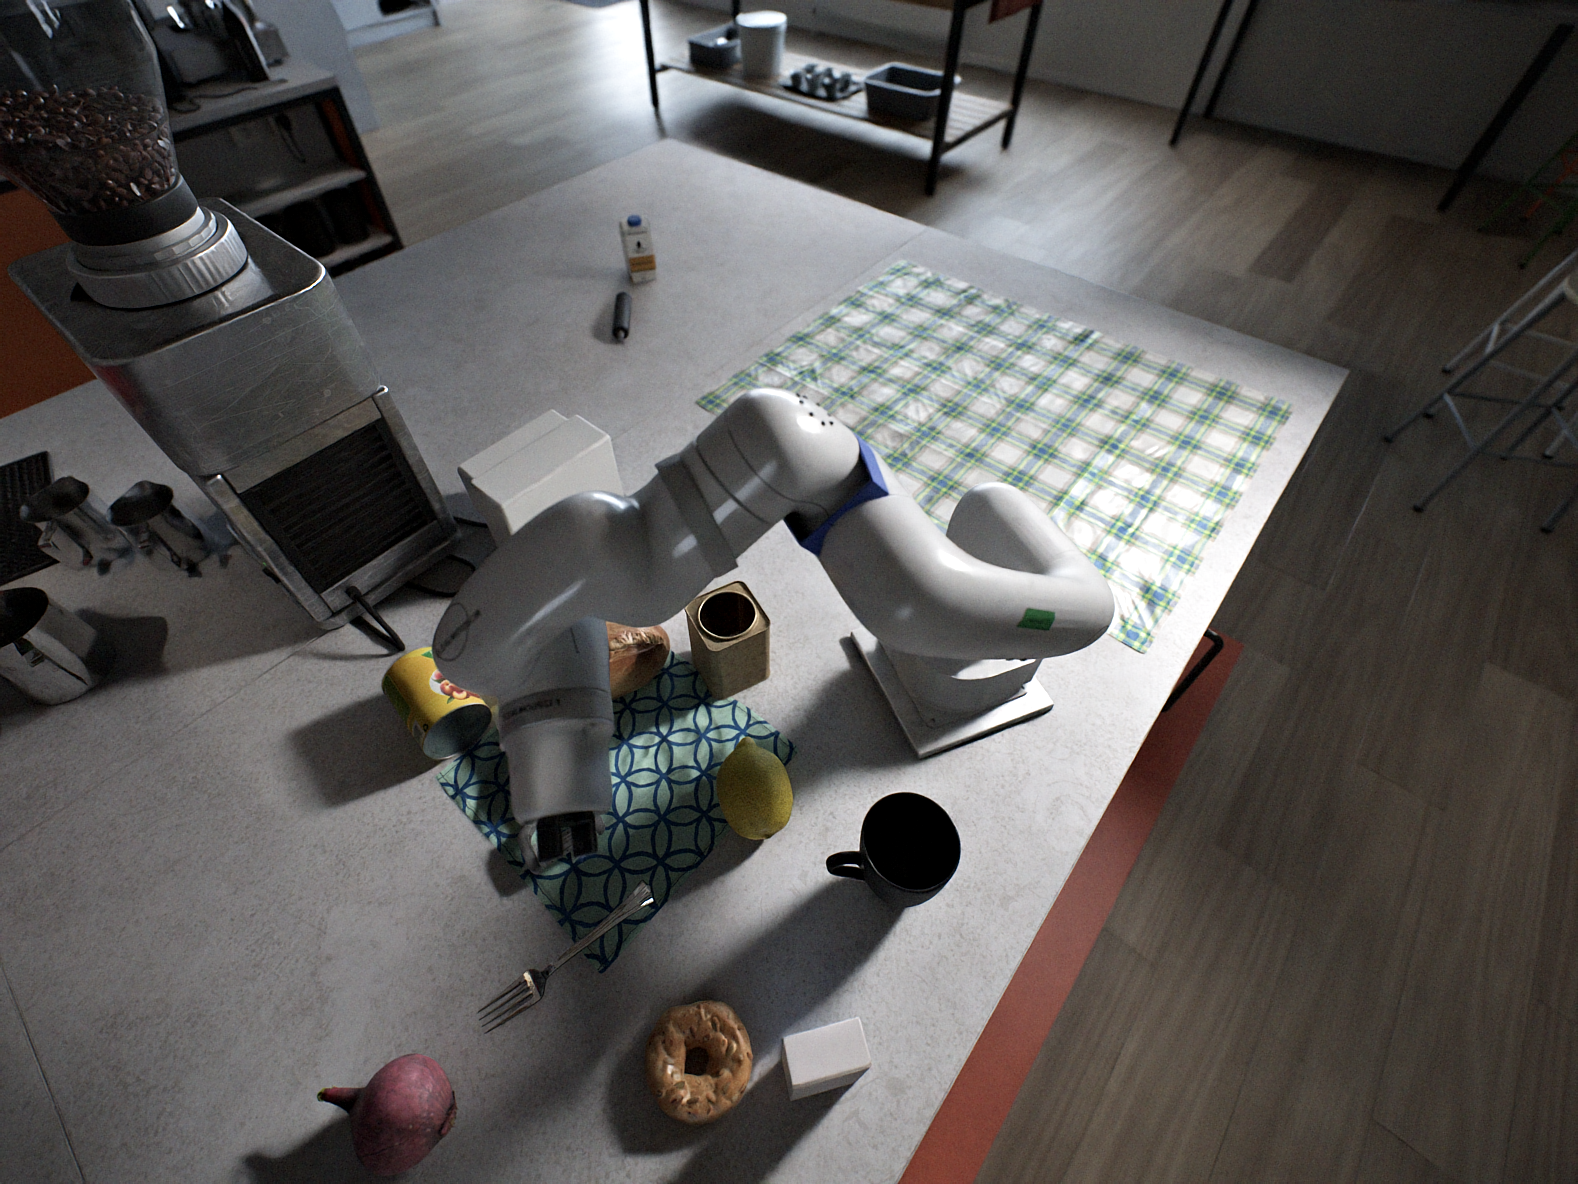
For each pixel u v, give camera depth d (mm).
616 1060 609
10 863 725
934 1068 601
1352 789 1647
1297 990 1392
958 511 654
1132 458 1085
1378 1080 1299
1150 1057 1327
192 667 873
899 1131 575
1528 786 1644
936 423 1147
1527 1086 1289
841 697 830
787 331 1328
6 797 770
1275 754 1705
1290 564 2081
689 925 676
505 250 1553
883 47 5396
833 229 1589
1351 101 3930
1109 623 574
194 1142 578
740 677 814
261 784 774
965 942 662
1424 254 3233
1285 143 4079
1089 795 750
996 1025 1363
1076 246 3339
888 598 443
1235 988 1396
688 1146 571
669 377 1242
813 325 1338
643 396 1208
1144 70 4462
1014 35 4821
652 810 747
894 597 441
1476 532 2148
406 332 1349
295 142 2548
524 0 6516
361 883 706
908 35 5276
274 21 3863
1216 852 1562
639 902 662
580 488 938
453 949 666
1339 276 3122
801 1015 627
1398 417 2500
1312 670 1852
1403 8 3609
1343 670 1850
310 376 716
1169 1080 1304
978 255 1501
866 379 1225
